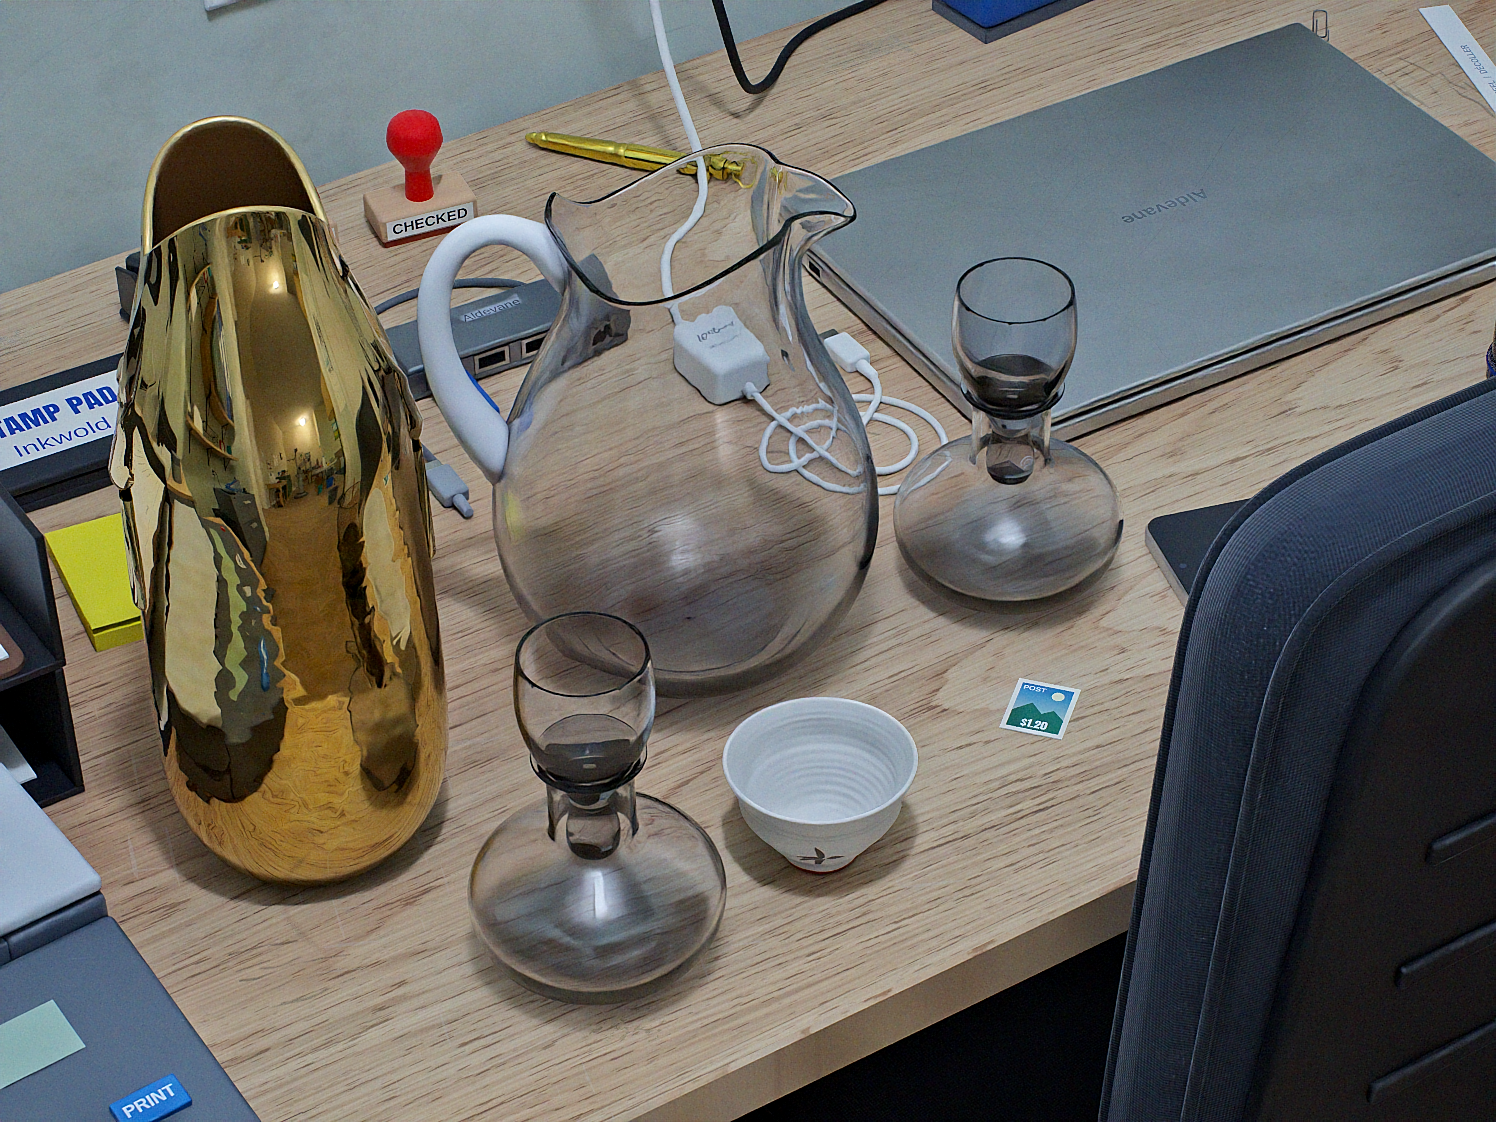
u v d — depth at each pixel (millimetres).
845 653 1517
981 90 1864
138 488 1296
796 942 1385
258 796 1357
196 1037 1301
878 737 1418
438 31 1823
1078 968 1762
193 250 1253
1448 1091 1461
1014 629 1527
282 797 1357
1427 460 1232
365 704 1342
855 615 1537
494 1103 1323
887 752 1416
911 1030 1383
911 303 1681
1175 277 1693
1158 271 1697
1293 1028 1353
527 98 1877
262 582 1295
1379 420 1637
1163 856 1317
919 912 1396
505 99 1869
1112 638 1521
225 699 1331
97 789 1461
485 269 1745
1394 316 1700
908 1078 1715
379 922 1398
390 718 1353
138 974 1317
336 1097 1327
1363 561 1214
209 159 1298
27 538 1387
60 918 1324
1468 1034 1435
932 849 1424
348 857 1389
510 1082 1331
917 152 1782
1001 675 1504
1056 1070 1710
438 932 1393
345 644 1323
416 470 1329
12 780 1369
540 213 1782
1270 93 1818
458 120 1860
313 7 1774
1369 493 1221
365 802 1370
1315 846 1302
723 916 1397
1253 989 1350
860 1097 1709
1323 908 1309
